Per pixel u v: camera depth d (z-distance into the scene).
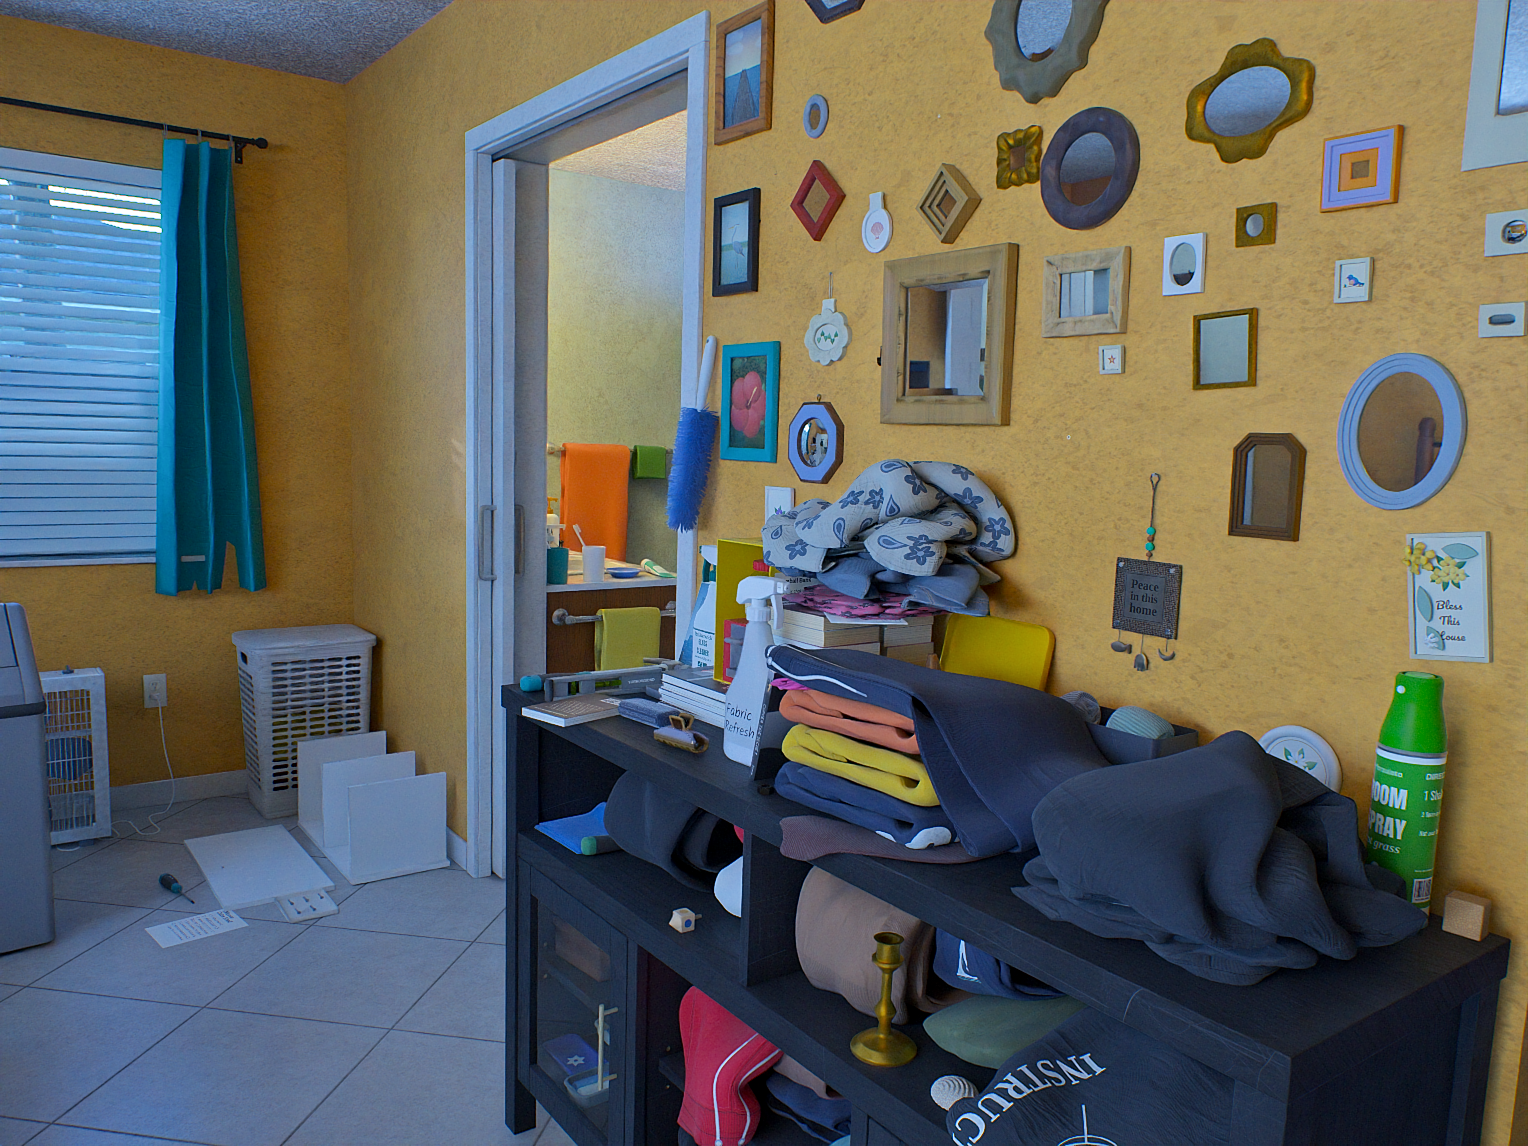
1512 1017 1.154
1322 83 1.258
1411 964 1.050
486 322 3.185
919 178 1.765
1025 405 1.620
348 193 4.043
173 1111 2.199
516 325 3.237
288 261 3.972
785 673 1.428
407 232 3.586
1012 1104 1.129
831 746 1.375
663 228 5.564
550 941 2.164
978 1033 1.333
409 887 3.305
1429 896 1.132
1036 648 1.614
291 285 3.987
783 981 1.539
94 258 3.667
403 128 3.566
